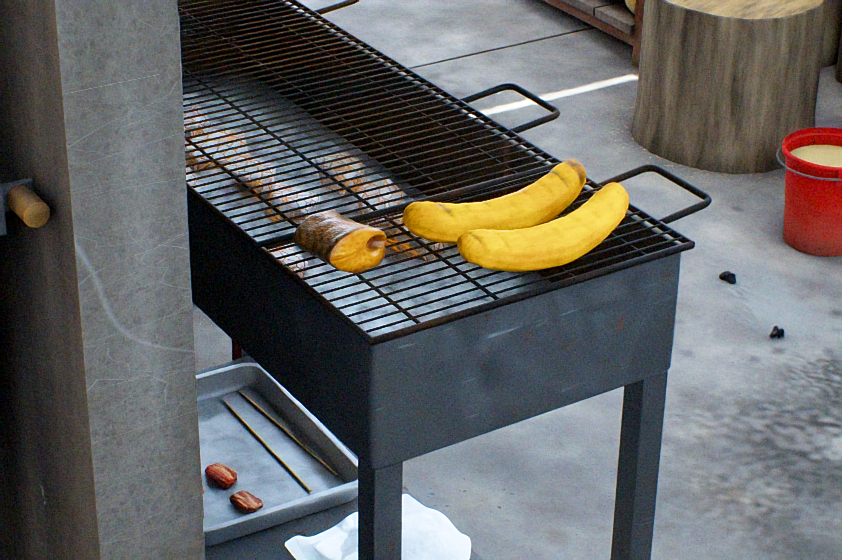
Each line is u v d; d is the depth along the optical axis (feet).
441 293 6.554
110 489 4.926
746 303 11.172
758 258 11.703
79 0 4.288
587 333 5.899
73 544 5.189
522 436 9.850
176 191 4.651
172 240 4.705
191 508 5.106
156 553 5.105
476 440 9.809
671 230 6.038
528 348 5.781
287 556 7.637
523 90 7.002
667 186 12.621
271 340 6.043
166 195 4.639
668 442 9.821
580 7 14.930
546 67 14.510
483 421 5.806
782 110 12.727
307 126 7.844
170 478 5.022
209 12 8.273
